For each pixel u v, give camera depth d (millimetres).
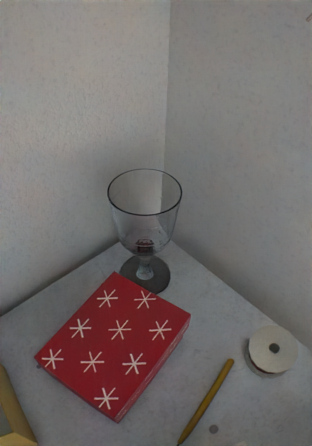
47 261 491
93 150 436
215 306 475
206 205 532
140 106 448
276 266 475
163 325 384
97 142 433
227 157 446
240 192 461
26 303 466
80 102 376
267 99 349
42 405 360
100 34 333
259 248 485
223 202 498
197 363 413
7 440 266
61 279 501
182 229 617
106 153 456
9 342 419
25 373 389
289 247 437
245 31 317
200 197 533
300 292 459
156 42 395
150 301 407
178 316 393
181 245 646
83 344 362
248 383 391
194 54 390
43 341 425
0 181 357
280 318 521
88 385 327
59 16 283
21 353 409
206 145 465
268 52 312
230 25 326
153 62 414
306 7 245
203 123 447
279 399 372
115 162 479
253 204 453
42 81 322
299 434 333
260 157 403
